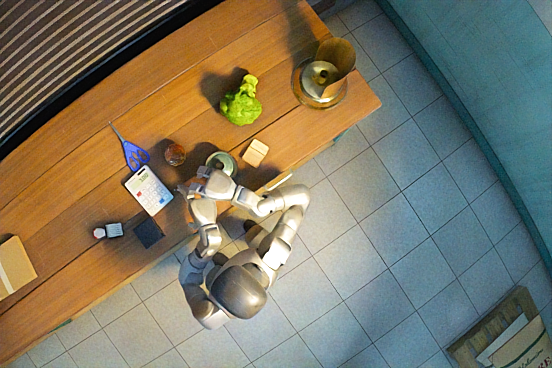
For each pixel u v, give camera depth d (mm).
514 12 1599
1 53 1142
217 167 1458
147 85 1556
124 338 2338
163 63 1566
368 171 2497
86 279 1477
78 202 1503
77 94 1761
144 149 1533
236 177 1538
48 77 1485
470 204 2508
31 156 1509
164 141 1539
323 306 2412
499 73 1967
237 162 1526
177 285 2386
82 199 1504
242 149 1549
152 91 1554
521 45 1691
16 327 1438
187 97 1558
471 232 2492
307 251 2438
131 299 2364
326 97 1522
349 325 2408
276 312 2397
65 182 1507
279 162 1550
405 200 2491
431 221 2487
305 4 1614
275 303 2402
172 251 2295
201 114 1554
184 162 1535
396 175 2503
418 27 2384
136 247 1498
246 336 2376
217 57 1577
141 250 1498
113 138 1531
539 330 2094
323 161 2491
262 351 2371
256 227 1817
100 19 1400
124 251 1494
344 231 2458
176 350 2348
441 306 2441
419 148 2525
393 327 2417
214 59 1576
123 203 1511
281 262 1332
